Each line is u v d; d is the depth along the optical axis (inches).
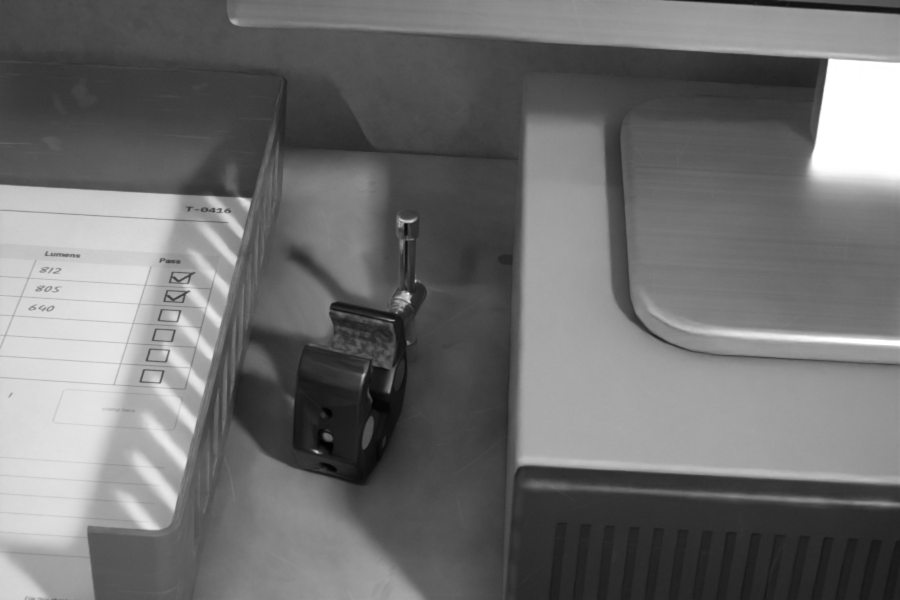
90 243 34.78
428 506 29.30
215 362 27.88
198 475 26.78
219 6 37.36
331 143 38.98
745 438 25.12
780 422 25.44
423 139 38.82
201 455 26.78
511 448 26.83
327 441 29.05
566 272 28.28
